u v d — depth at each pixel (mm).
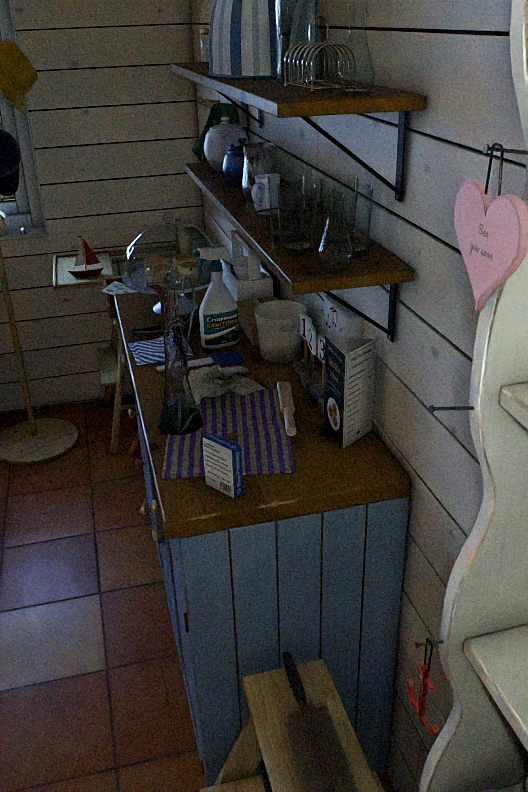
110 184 3171
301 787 1235
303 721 1292
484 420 635
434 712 1451
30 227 3289
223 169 1855
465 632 758
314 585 1447
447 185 1102
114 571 2505
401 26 1171
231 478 1326
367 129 1368
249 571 1387
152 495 2210
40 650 2195
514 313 592
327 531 1392
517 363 616
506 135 932
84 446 3238
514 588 747
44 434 3269
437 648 1391
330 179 1609
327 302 1629
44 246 3217
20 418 3477
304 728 1283
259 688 1423
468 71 996
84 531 2704
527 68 503
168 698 2031
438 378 1227
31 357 3430
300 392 1713
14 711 2000
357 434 1516
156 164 3184
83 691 2057
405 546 1465
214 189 1843
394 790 1771
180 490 1373
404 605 1533
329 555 1421
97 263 3088
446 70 1053
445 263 1146
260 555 1376
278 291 2198
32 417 3211
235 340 1960
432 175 1144
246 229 1496
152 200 3249
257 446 1498
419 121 1159
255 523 1339
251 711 1377
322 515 1373
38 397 3530
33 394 3516
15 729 1948
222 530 1328
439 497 1290
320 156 1651
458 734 840
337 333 1592
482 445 649
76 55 2910
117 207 3223
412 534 1437
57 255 3176
